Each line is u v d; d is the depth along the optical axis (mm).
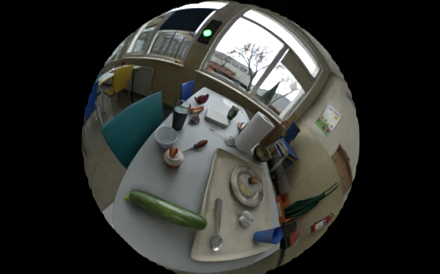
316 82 889
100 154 385
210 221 205
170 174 251
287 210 985
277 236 155
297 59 770
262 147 568
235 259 104
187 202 220
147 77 1031
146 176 202
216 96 1057
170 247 94
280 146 1365
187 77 1203
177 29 565
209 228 187
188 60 1007
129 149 260
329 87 687
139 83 1068
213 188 291
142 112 299
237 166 393
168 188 219
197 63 1052
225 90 1353
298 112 1451
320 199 561
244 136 482
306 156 1181
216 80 1134
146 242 64
